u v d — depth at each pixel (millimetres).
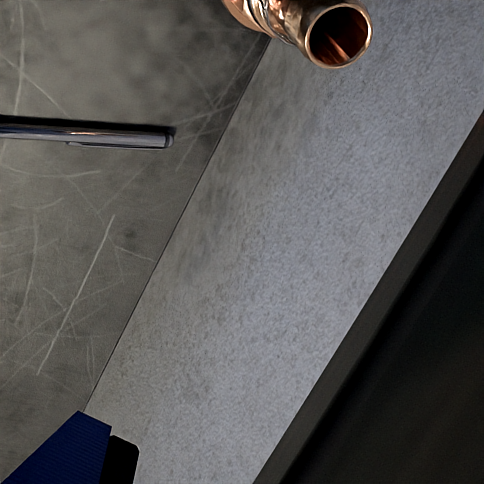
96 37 470
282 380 528
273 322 545
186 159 519
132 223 530
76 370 572
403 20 502
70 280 538
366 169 504
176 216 536
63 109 485
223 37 488
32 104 479
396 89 497
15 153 490
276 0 371
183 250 642
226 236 602
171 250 654
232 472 550
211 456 570
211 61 493
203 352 598
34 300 539
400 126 489
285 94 579
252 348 557
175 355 625
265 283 559
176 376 619
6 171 494
